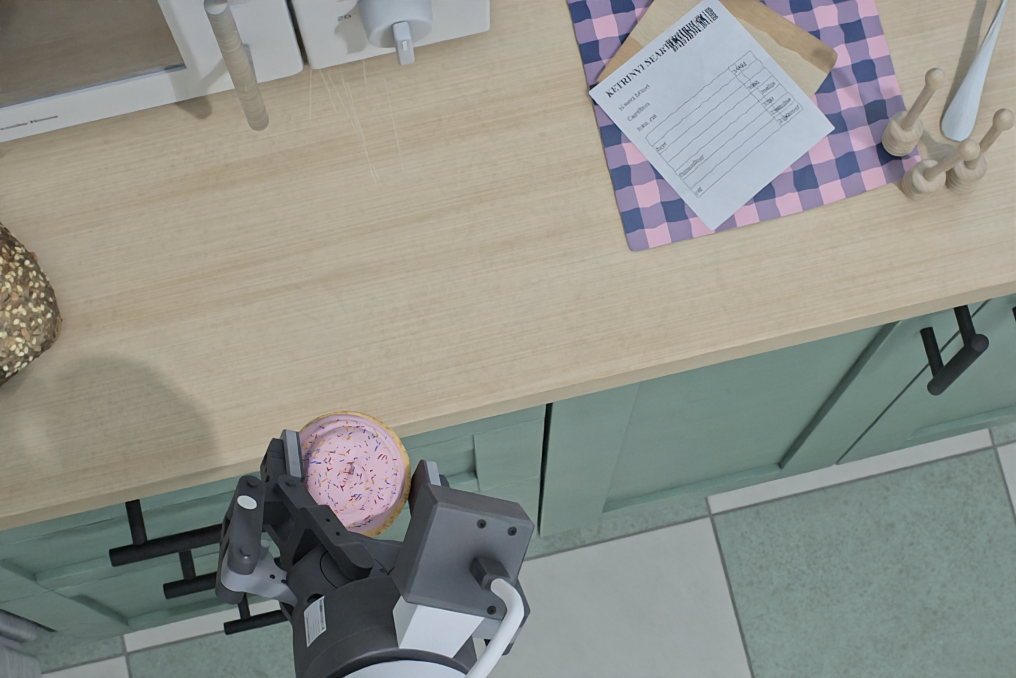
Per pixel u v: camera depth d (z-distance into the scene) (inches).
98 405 44.56
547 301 45.15
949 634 78.94
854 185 45.74
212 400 44.60
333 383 44.69
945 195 45.76
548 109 46.23
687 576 79.49
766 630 78.98
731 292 45.21
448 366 44.79
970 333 48.93
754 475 73.76
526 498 65.27
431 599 29.56
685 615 79.12
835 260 45.39
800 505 80.16
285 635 78.90
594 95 46.07
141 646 78.78
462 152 45.98
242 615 67.60
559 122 46.16
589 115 46.20
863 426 67.84
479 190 45.77
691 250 45.44
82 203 45.68
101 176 45.83
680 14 46.52
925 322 52.17
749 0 46.64
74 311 45.08
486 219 45.60
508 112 46.21
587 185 45.80
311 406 44.57
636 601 79.25
